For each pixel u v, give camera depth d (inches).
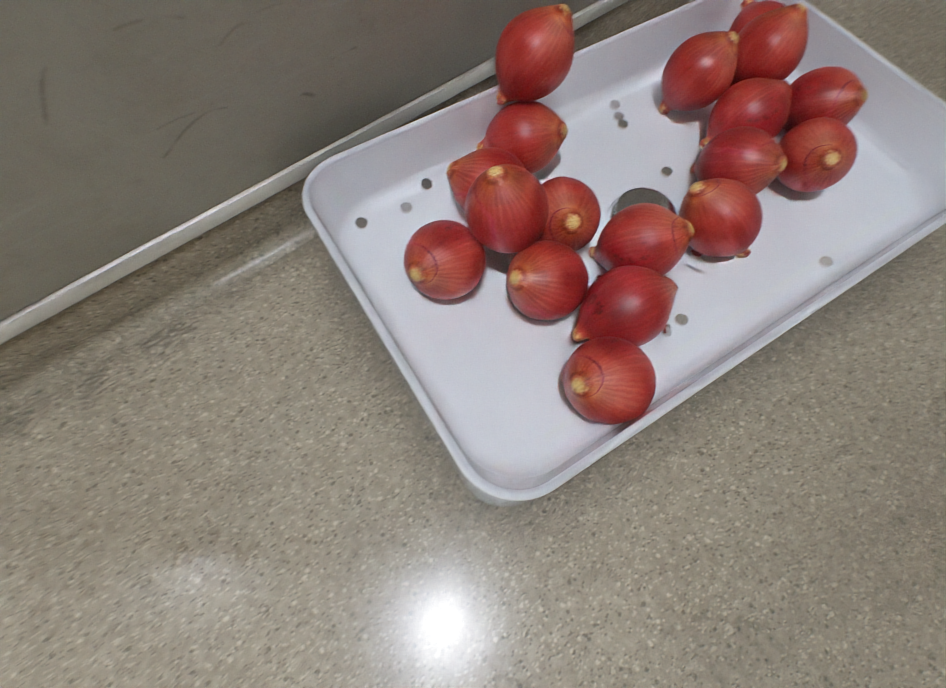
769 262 19.08
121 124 13.54
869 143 21.51
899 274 20.97
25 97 11.75
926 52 26.81
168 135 14.59
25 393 17.81
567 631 15.35
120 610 15.29
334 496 16.80
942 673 15.13
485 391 16.68
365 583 15.75
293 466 17.17
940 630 15.60
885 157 21.22
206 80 14.13
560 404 16.57
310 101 16.84
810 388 18.79
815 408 18.47
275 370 18.57
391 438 17.64
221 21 13.24
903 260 21.26
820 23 21.26
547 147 18.51
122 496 16.64
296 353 18.87
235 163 16.75
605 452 13.34
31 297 15.61
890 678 15.04
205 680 14.62
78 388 18.11
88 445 17.29
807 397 18.64
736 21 21.95
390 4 16.06
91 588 15.51
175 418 17.75
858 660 15.22
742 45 19.77
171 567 15.81
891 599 15.92
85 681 14.54
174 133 14.66
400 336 17.31
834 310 20.19
